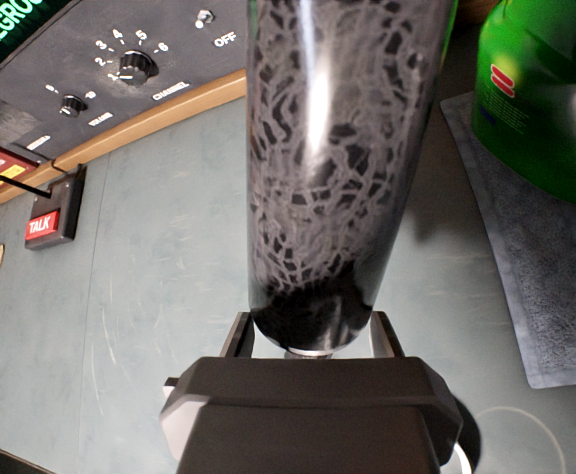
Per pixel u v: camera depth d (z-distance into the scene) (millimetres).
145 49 318
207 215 358
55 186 499
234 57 337
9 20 266
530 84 148
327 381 121
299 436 101
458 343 221
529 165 201
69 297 439
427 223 254
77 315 420
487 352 211
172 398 126
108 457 334
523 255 212
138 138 456
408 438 96
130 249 402
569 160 166
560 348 187
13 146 467
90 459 345
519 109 169
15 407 440
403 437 97
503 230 223
